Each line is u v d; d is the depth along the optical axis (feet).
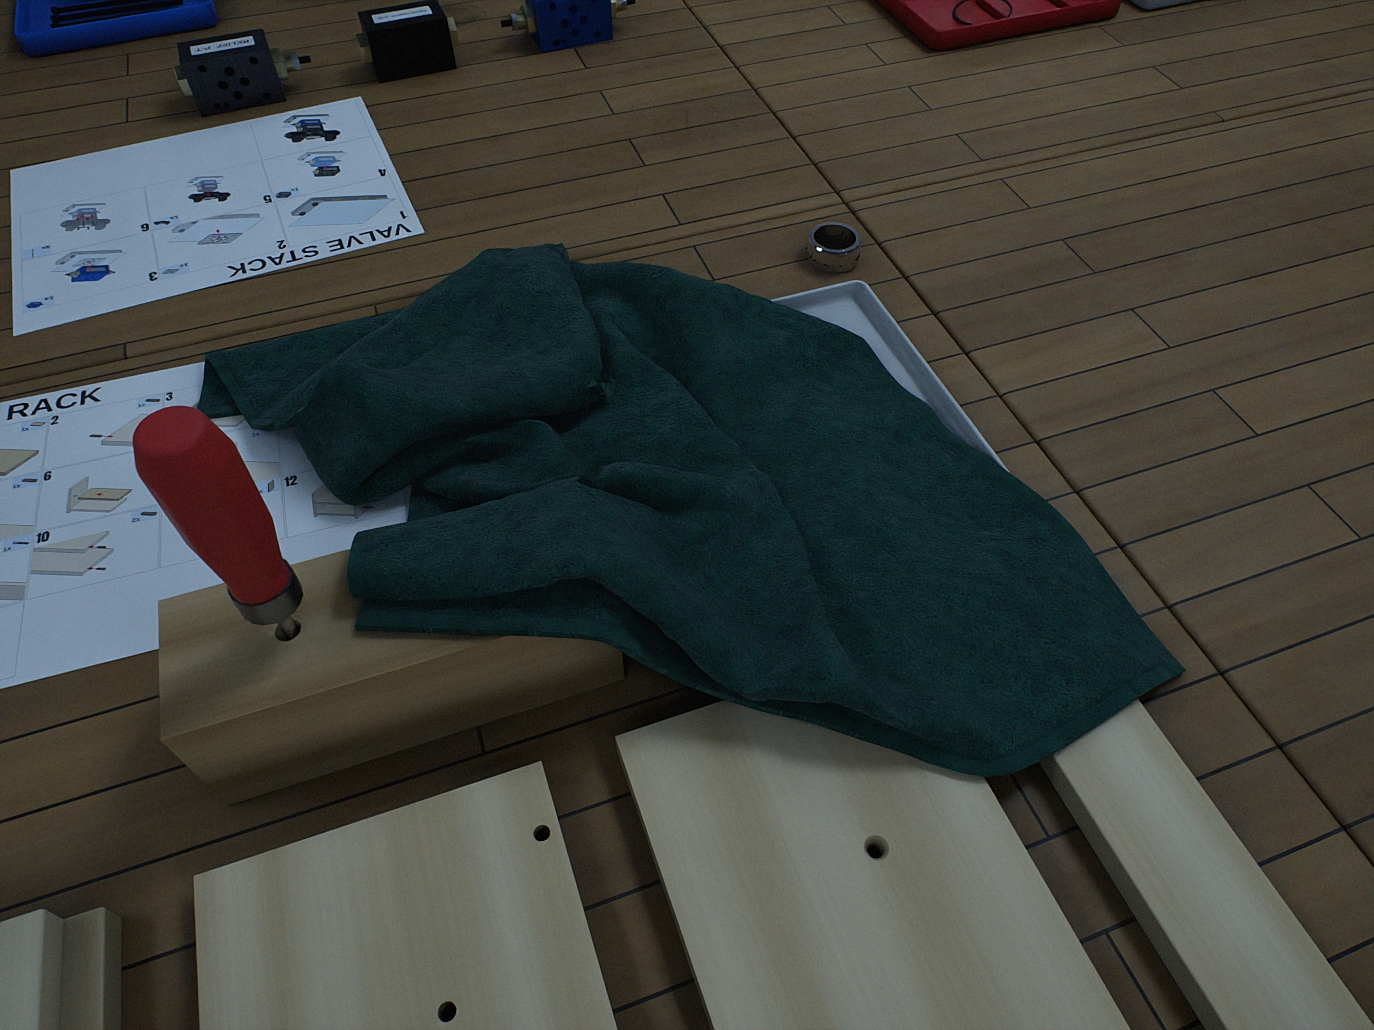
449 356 1.872
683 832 1.328
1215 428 1.890
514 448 1.784
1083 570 1.609
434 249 2.239
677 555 1.524
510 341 1.891
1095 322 2.089
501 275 1.948
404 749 1.459
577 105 2.652
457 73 2.761
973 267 2.207
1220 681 1.539
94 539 1.703
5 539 1.702
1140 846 1.319
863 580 1.591
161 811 1.396
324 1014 1.183
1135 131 2.583
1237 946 1.238
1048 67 2.802
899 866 1.300
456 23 2.957
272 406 1.877
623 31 2.928
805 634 1.424
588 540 1.354
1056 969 1.220
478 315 1.928
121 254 2.219
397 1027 1.175
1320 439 1.873
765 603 1.518
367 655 1.300
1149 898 1.275
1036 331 2.069
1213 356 2.022
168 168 2.444
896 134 2.566
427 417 1.669
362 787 1.421
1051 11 2.891
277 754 1.344
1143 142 2.549
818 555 1.626
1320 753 1.462
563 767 1.442
